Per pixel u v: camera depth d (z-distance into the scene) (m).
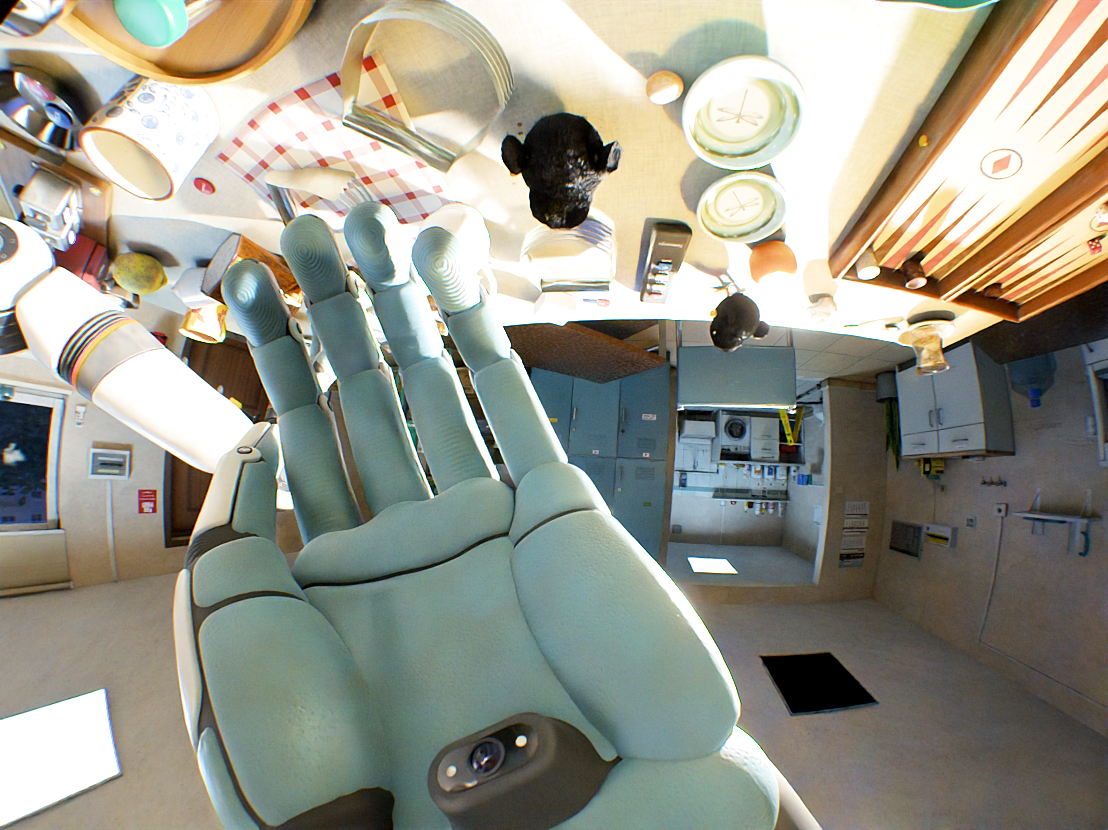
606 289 0.376
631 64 0.109
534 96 0.138
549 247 0.335
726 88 0.109
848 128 0.106
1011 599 0.594
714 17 0.066
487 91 0.131
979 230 0.109
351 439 0.067
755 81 0.097
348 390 0.068
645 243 0.313
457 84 0.122
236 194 0.152
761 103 0.112
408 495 0.066
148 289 0.171
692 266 0.343
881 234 0.184
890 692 0.816
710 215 0.239
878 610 1.716
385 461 0.065
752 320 0.344
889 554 1.872
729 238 0.257
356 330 0.066
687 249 0.312
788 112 0.110
